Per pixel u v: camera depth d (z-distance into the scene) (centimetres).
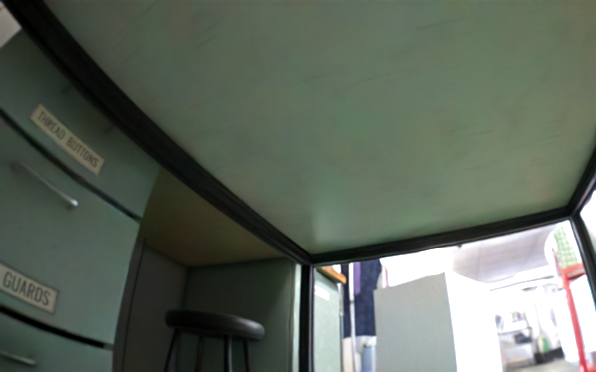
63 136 32.2
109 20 25.4
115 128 44.0
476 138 51.0
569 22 30.9
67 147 33.0
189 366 95.8
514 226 77.7
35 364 17.9
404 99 43.2
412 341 141.5
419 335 140.3
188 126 43.9
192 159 50.4
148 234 92.9
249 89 39.5
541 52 35.5
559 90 41.3
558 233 323.0
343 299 278.2
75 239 32.8
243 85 38.7
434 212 73.4
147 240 98.1
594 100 42.5
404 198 67.0
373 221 75.6
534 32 32.9
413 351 138.5
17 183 23.1
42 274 25.3
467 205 71.4
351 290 254.8
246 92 39.8
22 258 22.4
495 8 30.6
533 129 49.2
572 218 72.9
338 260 88.7
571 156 56.2
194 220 84.5
